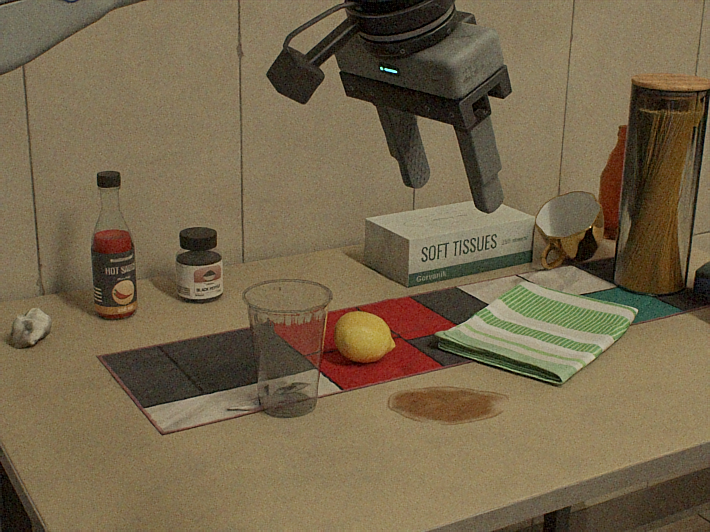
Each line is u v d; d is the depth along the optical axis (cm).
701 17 196.1
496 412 117.9
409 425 114.8
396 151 77.2
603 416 117.5
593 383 125.2
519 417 116.9
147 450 108.9
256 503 100.0
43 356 129.7
